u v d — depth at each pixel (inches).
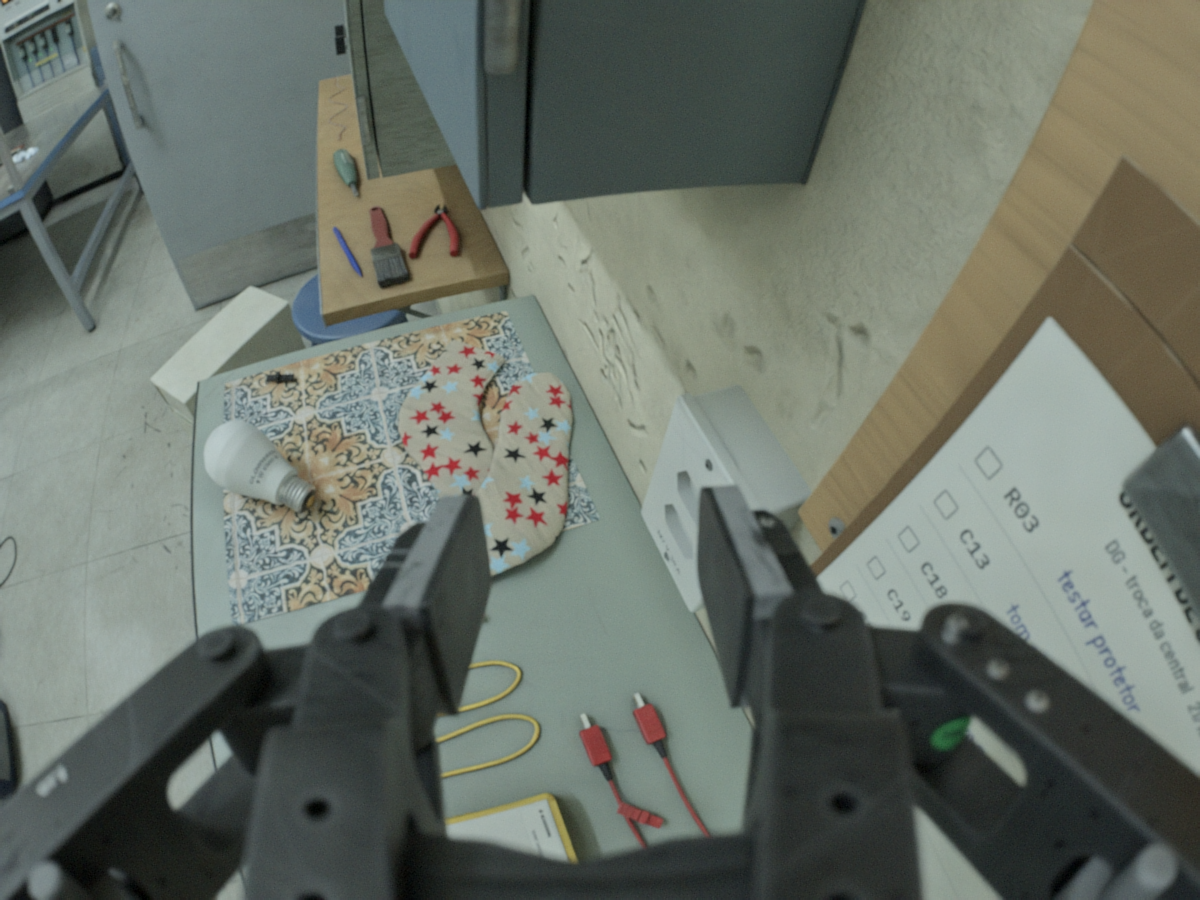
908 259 6.40
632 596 16.45
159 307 68.58
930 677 2.24
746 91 6.00
